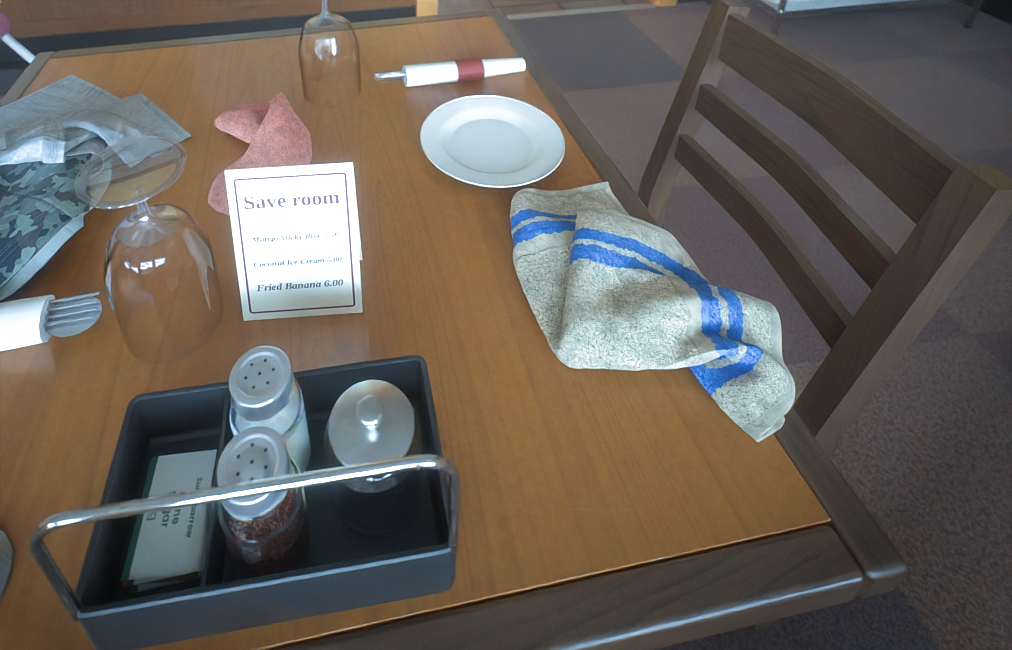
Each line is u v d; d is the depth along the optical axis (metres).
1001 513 0.948
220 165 0.666
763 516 0.359
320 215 0.467
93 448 0.405
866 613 0.848
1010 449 1.030
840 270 1.372
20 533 0.363
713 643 0.825
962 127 1.827
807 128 1.846
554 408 0.419
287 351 0.464
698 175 0.846
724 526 0.355
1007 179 0.490
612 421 0.410
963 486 0.983
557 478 0.380
